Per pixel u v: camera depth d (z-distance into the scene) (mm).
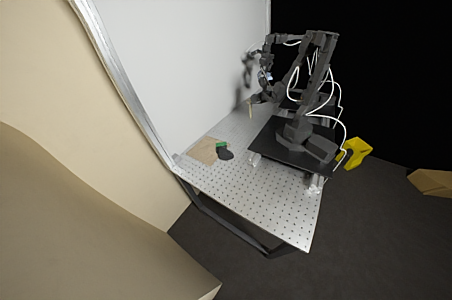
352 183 1179
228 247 957
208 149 717
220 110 896
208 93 743
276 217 416
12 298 100
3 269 107
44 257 128
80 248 185
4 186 159
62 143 392
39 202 182
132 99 405
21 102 280
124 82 367
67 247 162
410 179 1016
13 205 147
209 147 729
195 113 711
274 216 420
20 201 157
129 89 380
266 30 1042
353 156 1187
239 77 958
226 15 637
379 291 574
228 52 762
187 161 668
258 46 1043
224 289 751
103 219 373
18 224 135
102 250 237
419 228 745
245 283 766
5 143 221
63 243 162
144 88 451
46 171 271
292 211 422
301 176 519
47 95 319
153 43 416
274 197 470
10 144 228
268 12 936
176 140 661
